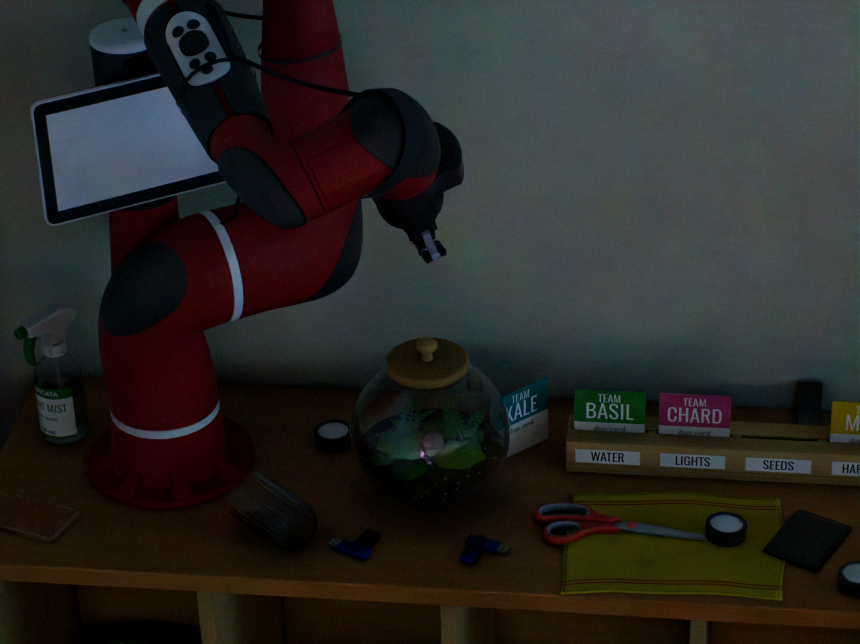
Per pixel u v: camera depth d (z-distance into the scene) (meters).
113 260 3.048
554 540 3.043
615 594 2.967
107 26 2.910
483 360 3.308
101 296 3.333
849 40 2.994
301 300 3.031
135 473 3.159
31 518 3.125
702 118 3.075
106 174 2.949
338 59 2.936
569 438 3.159
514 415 3.183
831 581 2.975
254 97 2.649
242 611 3.253
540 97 3.089
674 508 3.104
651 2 3.001
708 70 3.039
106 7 3.100
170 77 2.690
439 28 3.056
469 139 3.133
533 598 2.975
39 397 3.234
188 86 2.661
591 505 3.115
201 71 2.656
